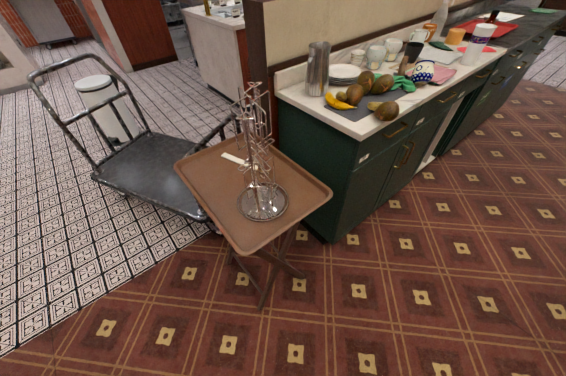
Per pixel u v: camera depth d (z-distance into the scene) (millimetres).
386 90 1010
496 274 1403
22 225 1796
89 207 1895
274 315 1297
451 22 1772
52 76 3926
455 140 2004
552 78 3154
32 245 1669
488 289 1347
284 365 1143
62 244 1665
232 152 1026
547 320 1230
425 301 1316
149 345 1223
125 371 1151
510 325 1221
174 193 1558
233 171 941
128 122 2427
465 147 2230
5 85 3438
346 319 1270
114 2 3338
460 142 2285
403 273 1429
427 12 1559
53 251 1629
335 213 1259
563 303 1282
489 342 1175
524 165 2031
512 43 1438
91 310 1352
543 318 1237
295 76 1128
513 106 2703
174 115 2866
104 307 1361
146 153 1870
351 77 1082
